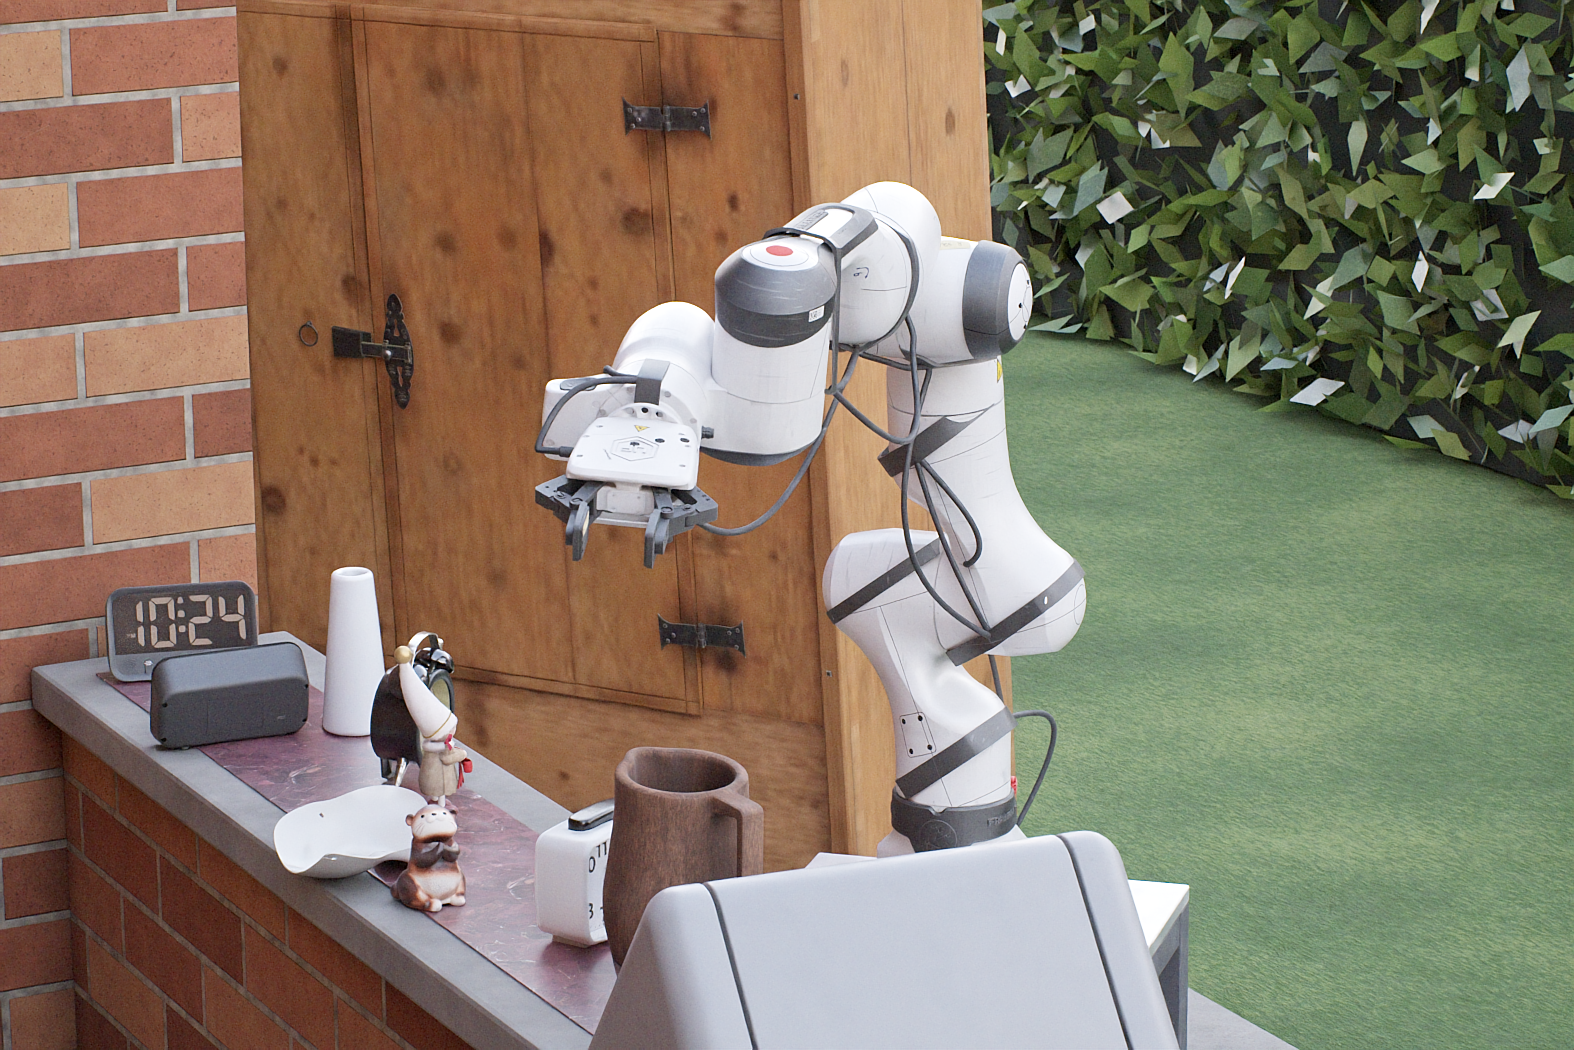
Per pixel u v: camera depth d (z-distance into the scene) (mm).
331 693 4399
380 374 5554
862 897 3104
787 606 5374
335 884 3986
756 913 3076
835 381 3836
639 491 3654
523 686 5597
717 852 3659
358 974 4014
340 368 5581
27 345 4584
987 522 4294
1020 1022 3093
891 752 5486
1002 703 4410
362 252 5509
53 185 4561
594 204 5321
